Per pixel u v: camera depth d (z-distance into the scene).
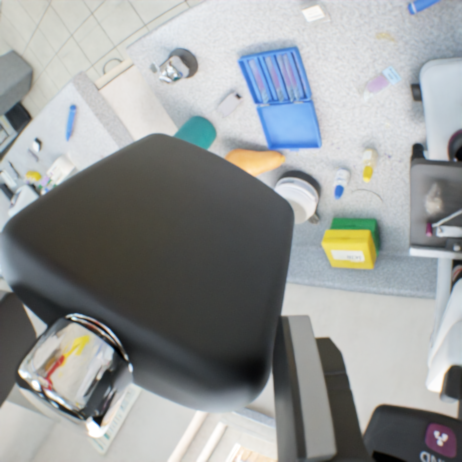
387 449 0.130
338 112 0.438
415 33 0.267
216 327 0.074
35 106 2.331
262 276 0.098
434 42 0.261
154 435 0.592
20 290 0.067
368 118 0.418
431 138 0.335
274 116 0.495
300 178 0.560
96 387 0.051
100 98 0.531
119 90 0.568
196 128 0.558
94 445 0.617
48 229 0.072
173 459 0.538
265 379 0.073
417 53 0.287
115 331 0.063
